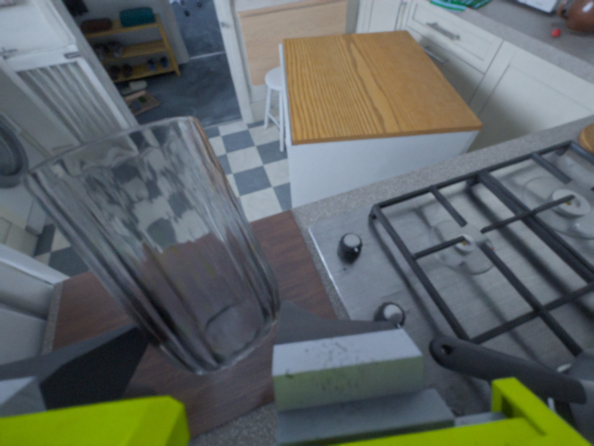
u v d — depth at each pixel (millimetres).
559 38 869
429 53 1289
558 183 498
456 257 416
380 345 68
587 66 774
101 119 1718
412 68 1033
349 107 894
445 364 221
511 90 1034
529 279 395
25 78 1428
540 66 914
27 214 1504
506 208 471
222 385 331
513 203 437
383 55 1104
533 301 336
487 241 431
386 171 954
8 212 1356
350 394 64
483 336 322
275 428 308
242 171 1836
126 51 2439
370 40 1192
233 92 2440
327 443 56
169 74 2680
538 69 923
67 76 1458
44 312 408
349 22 1830
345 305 382
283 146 1920
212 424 309
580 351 301
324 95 943
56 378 75
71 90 1575
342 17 1730
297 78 1019
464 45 1159
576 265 372
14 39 1327
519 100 1018
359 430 56
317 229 458
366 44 1170
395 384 64
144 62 2687
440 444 53
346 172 942
